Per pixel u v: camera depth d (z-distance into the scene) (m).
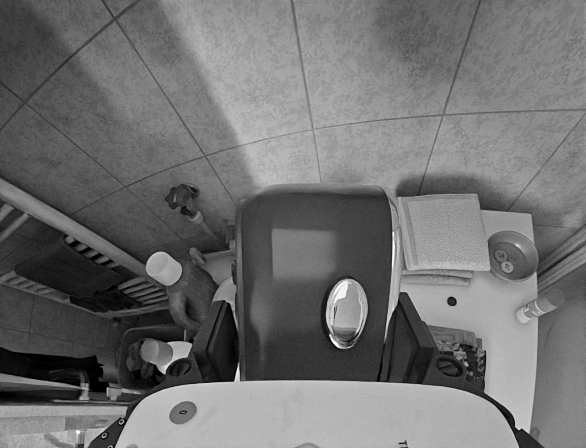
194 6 0.133
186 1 0.129
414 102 0.197
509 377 0.326
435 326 0.369
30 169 0.358
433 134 0.232
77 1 0.120
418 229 0.314
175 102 0.255
